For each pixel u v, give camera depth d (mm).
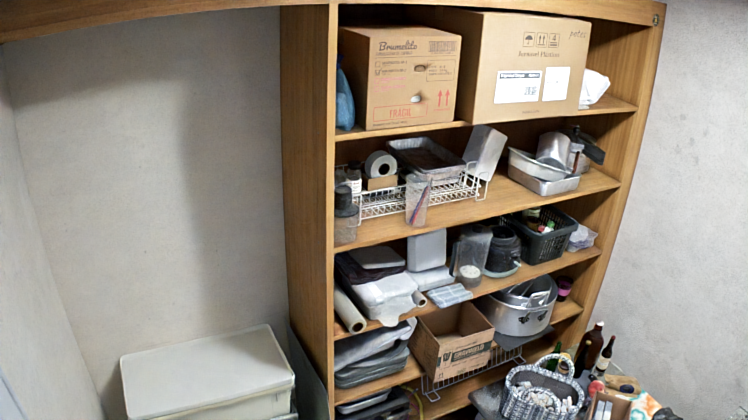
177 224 1886
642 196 2320
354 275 1968
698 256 2062
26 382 1057
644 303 2404
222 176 1889
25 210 1431
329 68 1390
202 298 2088
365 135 1549
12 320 1074
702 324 2077
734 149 1798
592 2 1717
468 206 2004
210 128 1781
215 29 1623
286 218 2053
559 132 2401
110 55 1486
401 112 1573
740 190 1805
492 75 1603
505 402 2200
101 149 1614
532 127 2506
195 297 2069
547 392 2018
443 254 2186
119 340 1978
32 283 1364
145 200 1780
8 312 1055
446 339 2439
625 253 2480
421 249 2122
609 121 2310
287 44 1669
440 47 1524
